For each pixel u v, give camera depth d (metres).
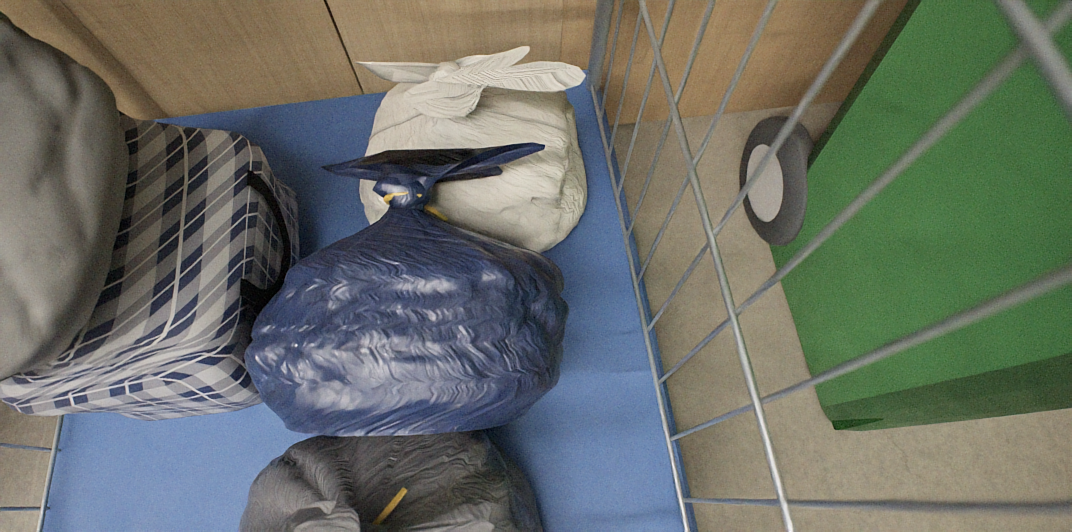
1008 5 0.152
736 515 0.744
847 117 0.628
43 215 0.355
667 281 0.884
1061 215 0.386
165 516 0.589
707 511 0.747
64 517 0.592
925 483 0.750
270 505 0.470
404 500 0.440
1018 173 0.417
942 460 0.761
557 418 0.617
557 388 0.631
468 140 0.577
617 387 0.629
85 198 0.377
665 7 0.767
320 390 0.427
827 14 0.809
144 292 0.473
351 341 0.423
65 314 0.375
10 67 0.372
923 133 0.512
